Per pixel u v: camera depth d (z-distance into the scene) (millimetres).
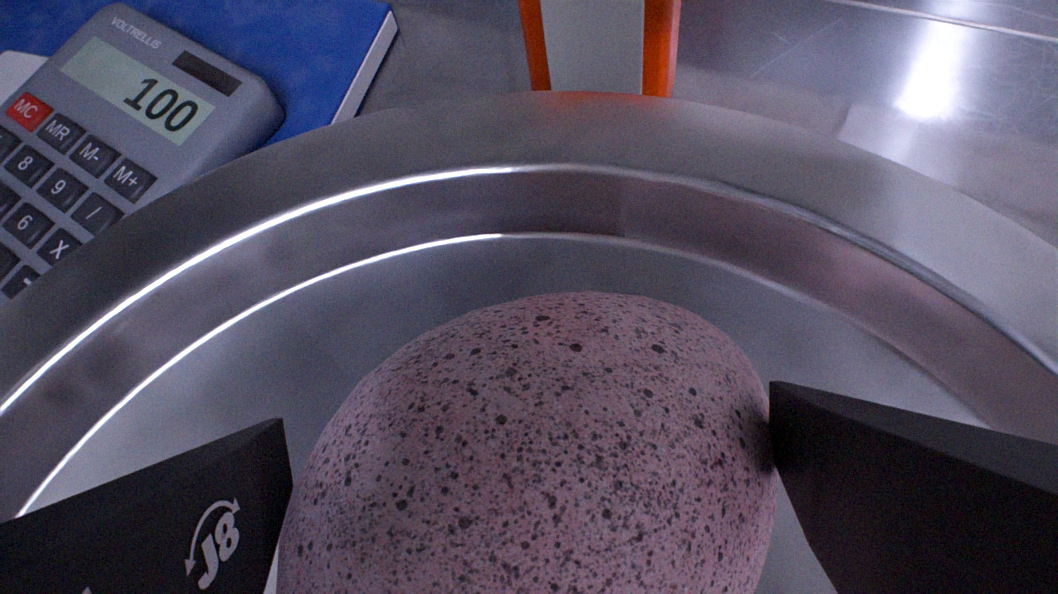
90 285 147
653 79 258
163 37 295
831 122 284
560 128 152
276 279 155
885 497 72
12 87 321
